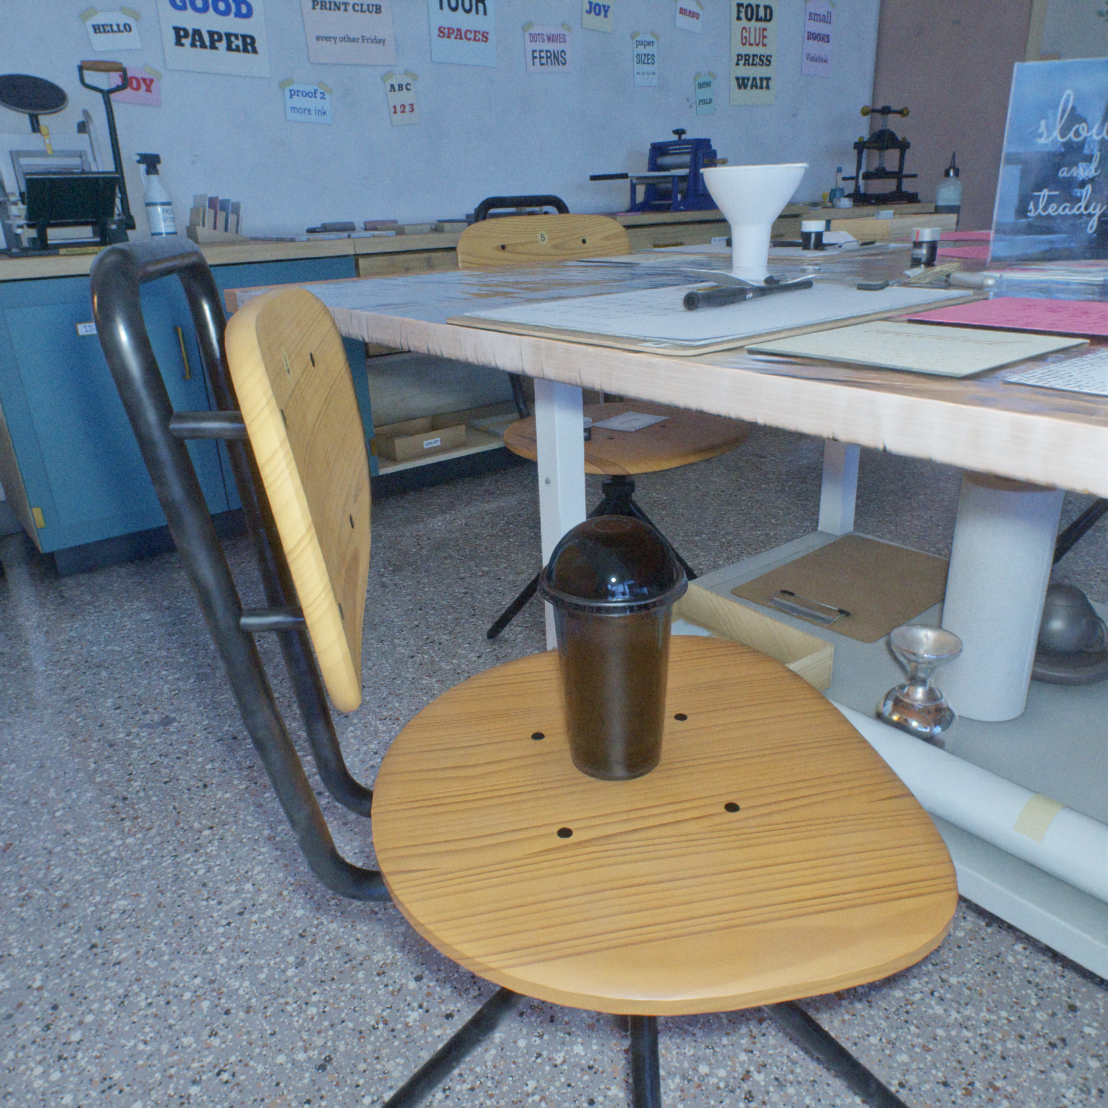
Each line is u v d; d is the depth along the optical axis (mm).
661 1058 928
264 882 1192
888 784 649
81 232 2456
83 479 2127
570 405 1112
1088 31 5703
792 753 681
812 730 712
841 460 1531
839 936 510
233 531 2467
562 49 3228
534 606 1967
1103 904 756
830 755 680
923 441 368
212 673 1735
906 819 610
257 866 1221
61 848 1271
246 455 605
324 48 2717
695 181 3226
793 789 640
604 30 3316
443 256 2561
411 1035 964
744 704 748
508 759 686
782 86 3972
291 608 490
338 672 396
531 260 1612
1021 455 338
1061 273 805
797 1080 900
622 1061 926
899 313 596
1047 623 1072
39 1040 975
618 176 3083
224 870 1216
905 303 612
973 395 367
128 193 2500
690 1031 957
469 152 3114
